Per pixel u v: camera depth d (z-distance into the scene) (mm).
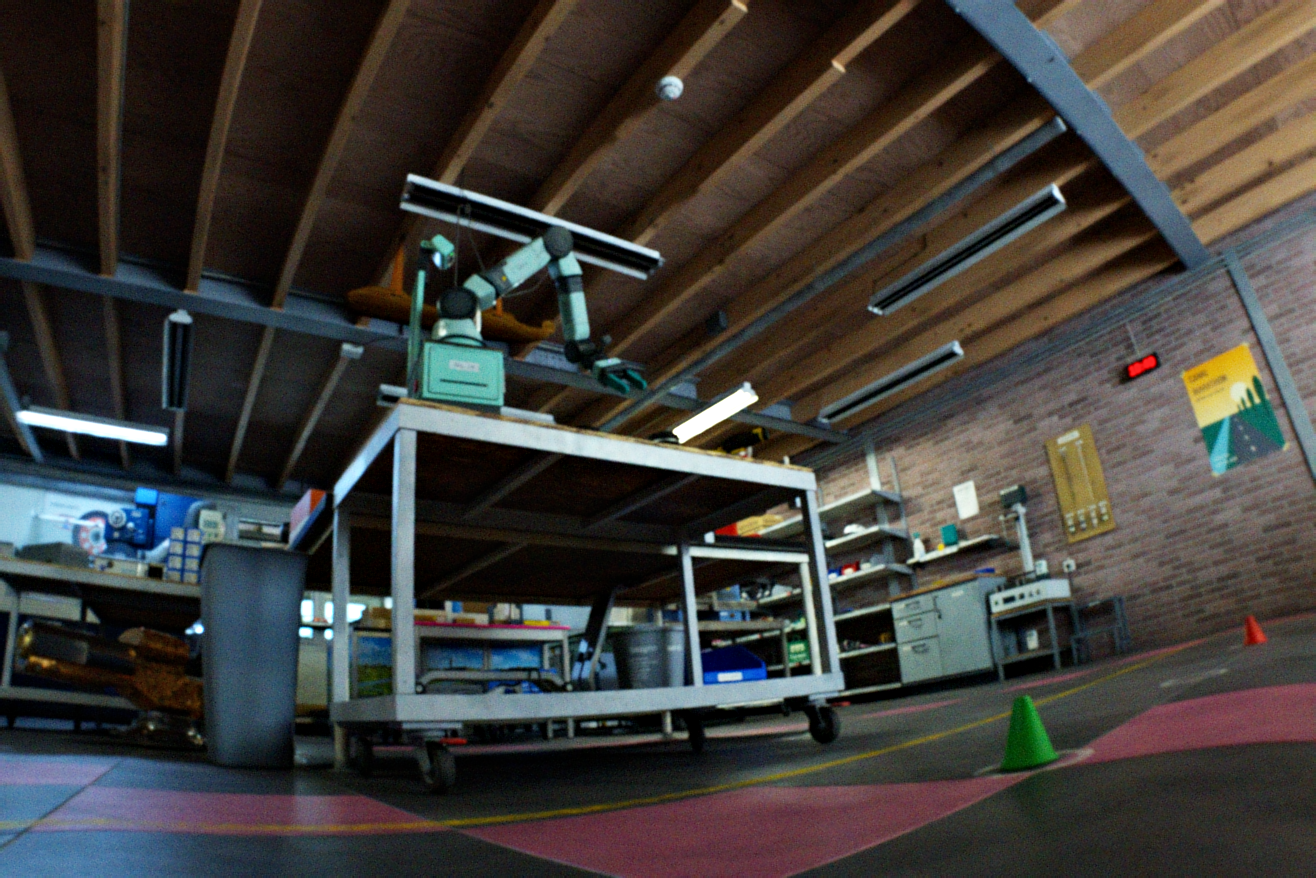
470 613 5200
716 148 3633
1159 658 2379
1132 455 4898
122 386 5352
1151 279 4869
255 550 1890
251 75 2922
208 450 7043
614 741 3763
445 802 1111
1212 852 294
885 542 6893
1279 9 2651
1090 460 5201
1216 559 4166
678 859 578
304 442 6565
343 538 1899
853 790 869
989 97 3385
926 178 3888
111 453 6860
